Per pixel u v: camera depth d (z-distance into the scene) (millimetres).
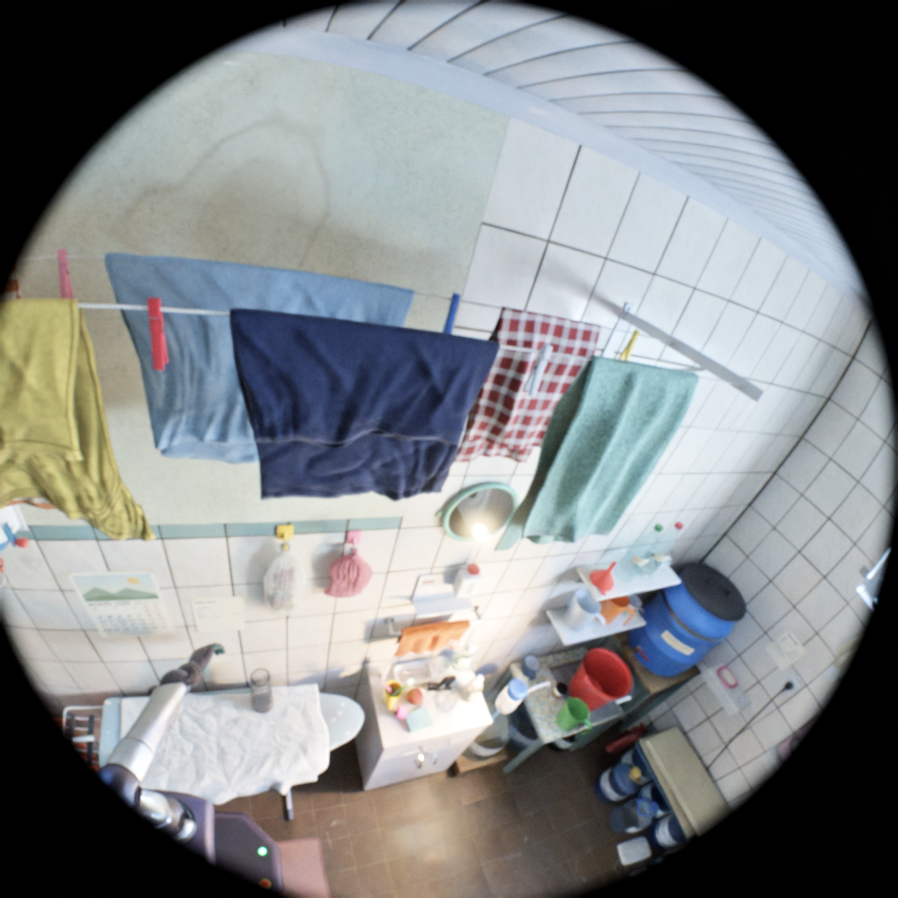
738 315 1064
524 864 1754
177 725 1264
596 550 1632
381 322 612
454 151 642
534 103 602
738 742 1769
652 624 1921
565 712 1818
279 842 1623
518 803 2014
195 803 916
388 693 1610
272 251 660
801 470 1623
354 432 484
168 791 917
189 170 548
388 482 594
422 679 1691
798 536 1625
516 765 2042
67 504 452
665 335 843
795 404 1448
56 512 820
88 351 368
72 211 516
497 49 421
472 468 1124
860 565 1351
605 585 1578
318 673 1599
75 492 451
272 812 1730
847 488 1431
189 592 1101
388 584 1347
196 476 882
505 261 790
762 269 985
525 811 1984
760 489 1803
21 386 331
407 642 1468
